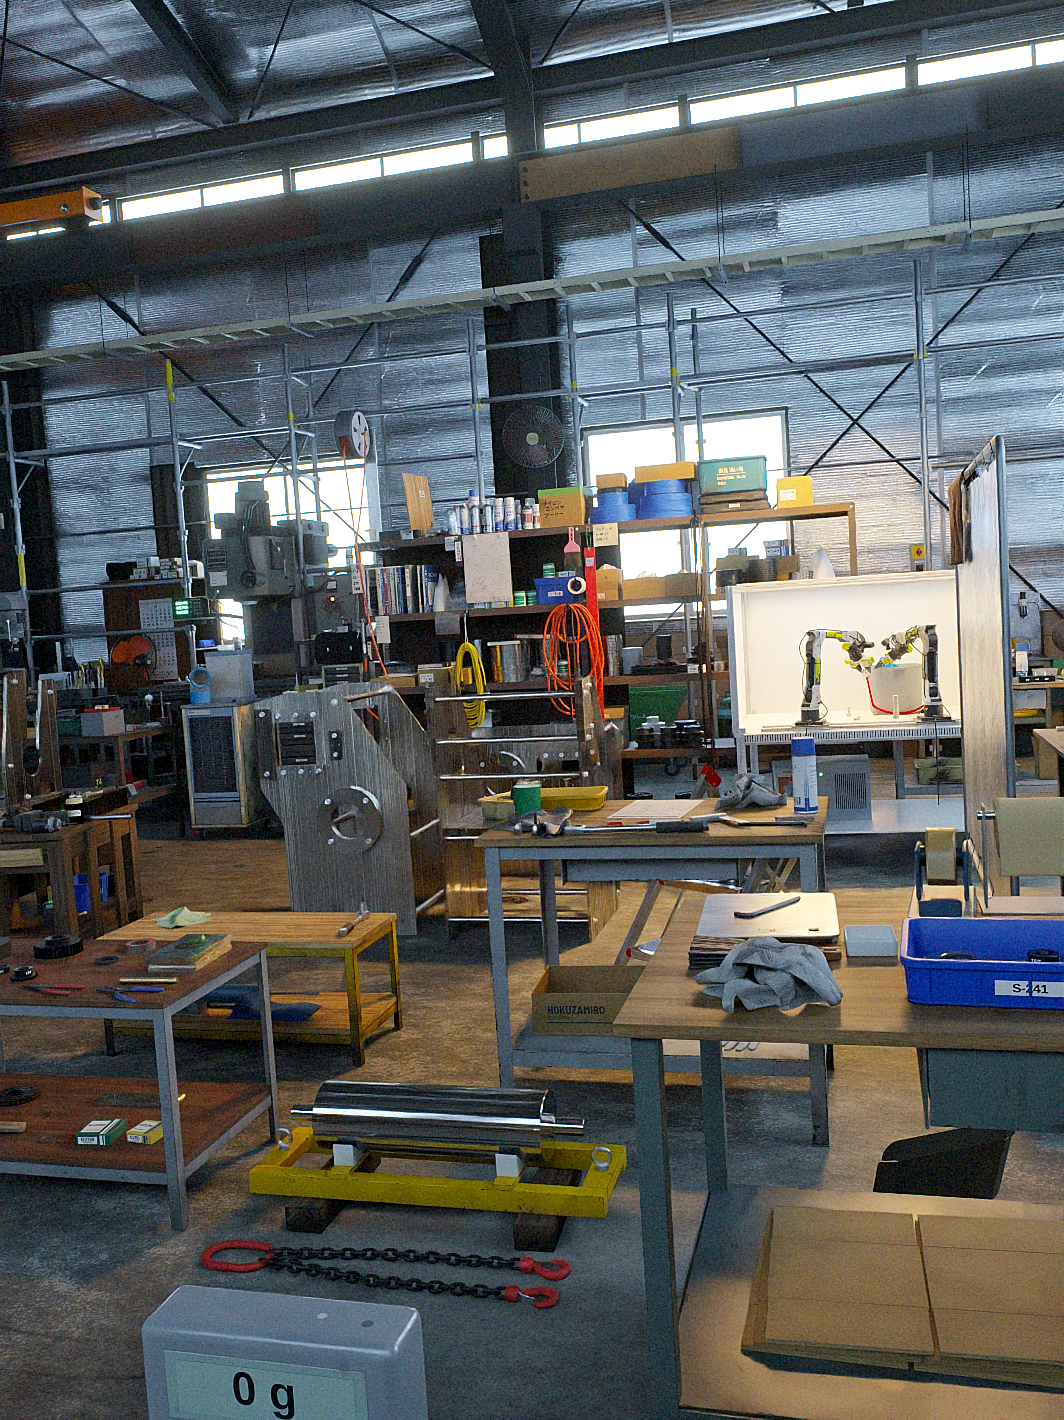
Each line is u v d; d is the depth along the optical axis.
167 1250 2.849
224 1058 4.112
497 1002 3.374
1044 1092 1.649
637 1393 2.223
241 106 11.300
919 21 9.775
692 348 10.643
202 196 11.798
